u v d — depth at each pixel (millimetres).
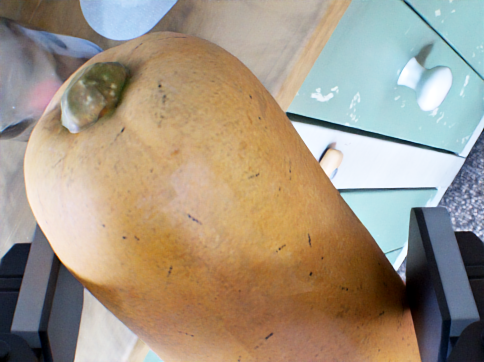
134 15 406
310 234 182
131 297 173
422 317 195
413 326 210
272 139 174
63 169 164
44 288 177
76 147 164
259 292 177
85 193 162
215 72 169
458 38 763
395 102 691
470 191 1215
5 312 177
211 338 180
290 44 392
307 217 181
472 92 974
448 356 165
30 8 419
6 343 161
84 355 410
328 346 190
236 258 171
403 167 860
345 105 578
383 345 200
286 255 178
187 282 170
